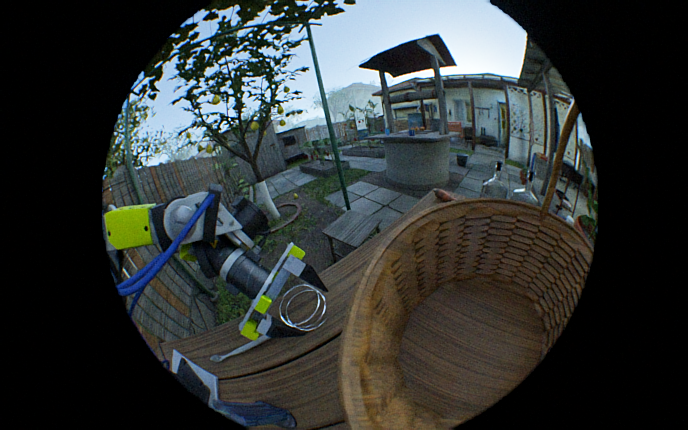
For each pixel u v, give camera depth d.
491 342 0.075
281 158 4.976
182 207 0.085
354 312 0.081
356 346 0.065
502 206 0.137
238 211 0.176
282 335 0.145
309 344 0.155
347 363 0.050
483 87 3.148
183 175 1.144
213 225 0.118
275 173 5.000
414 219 0.151
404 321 0.157
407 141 1.729
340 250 1.326
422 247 0.158
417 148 1.725
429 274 0.183
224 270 0.132
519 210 0.119
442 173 1.884
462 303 0.155
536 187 1.261
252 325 0.125
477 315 0.126
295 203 2.338
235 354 0.111
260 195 3.283
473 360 0.068
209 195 0.110
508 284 0.134
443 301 0.172
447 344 0.110
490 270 0.165
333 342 0.158
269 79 1.079
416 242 0.153
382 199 1.985
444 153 1.741
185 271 0.636
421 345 0.124
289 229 1.770
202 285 0.765
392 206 1.789
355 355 0.059
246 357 0.115
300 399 0.065
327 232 1.021
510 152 2.556
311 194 2.623
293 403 0.055
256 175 1.702
